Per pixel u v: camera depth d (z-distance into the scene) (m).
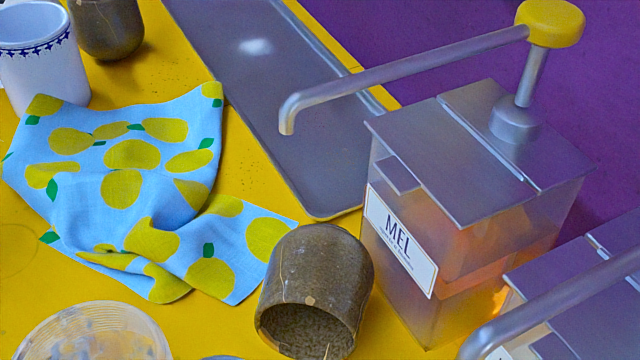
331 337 0.436
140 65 0.694
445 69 0.597
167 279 0.463
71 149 0.581
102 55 0.669
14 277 0.481
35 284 0.477
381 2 0.662
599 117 0.444
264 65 0.697
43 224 0.522
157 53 0.712
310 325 0.449
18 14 0.602
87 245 0.496
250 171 0.575
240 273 0.484
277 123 0.623
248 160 0.586
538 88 0.491
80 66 0.612
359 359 0.439
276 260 0.419
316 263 0.401
